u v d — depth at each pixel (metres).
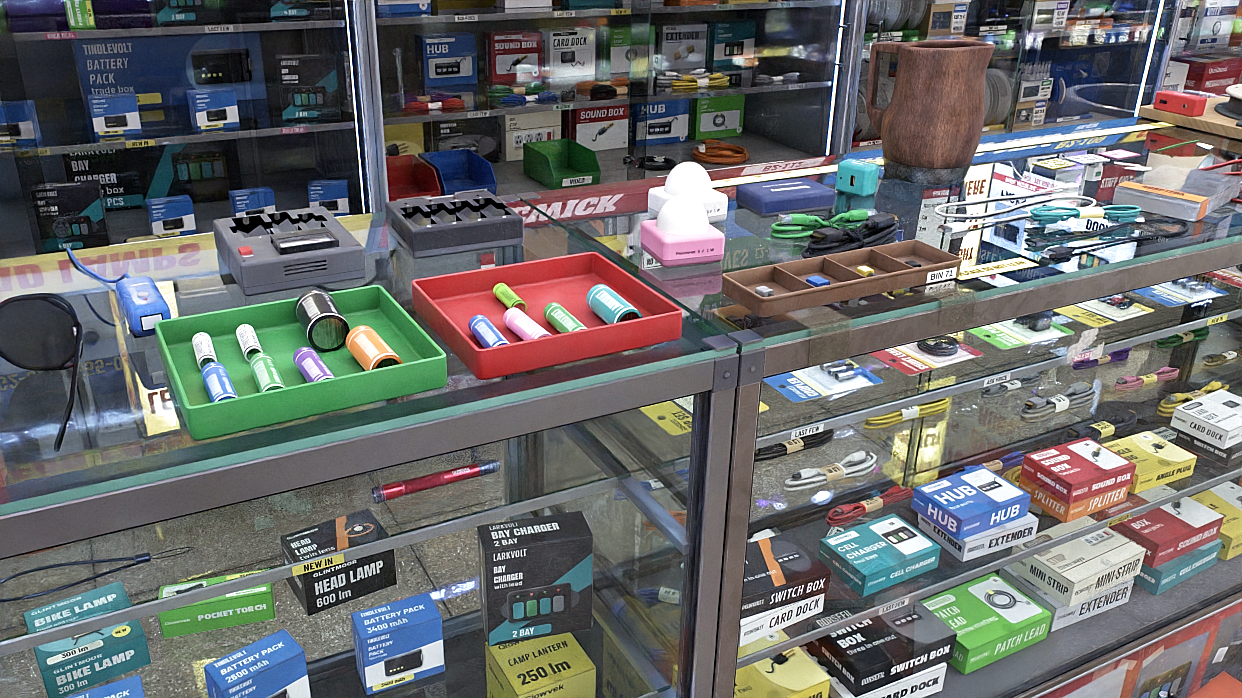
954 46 1.383
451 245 1.077
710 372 0.888
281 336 0.877
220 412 0.720
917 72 1.326
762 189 1.242
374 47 2.120
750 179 1.375
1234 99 1.744
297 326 0.897
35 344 0.804
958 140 1.338
